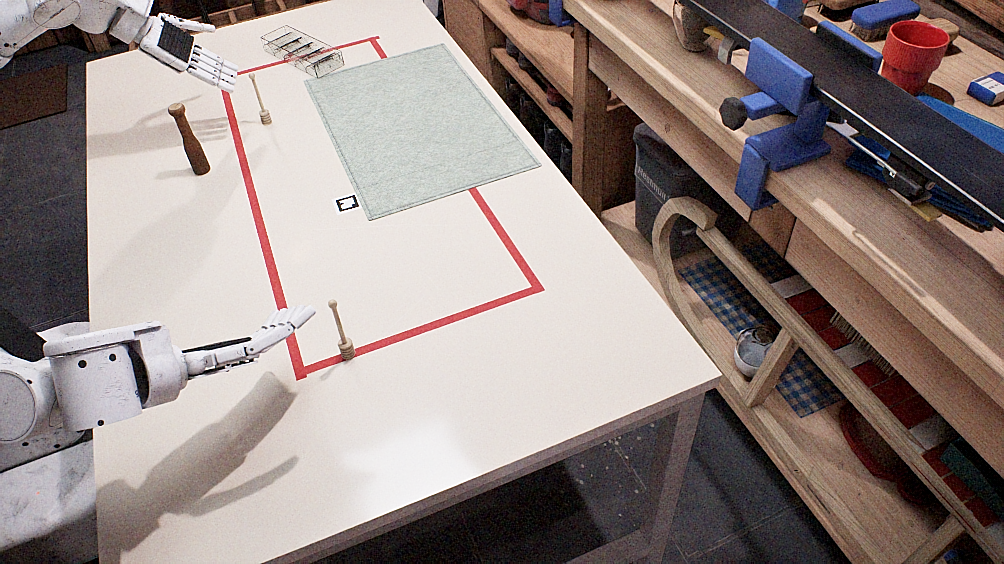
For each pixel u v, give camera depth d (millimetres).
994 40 1206
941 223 921
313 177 1300
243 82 1548
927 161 778
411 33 1653
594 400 941
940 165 772
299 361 1012
